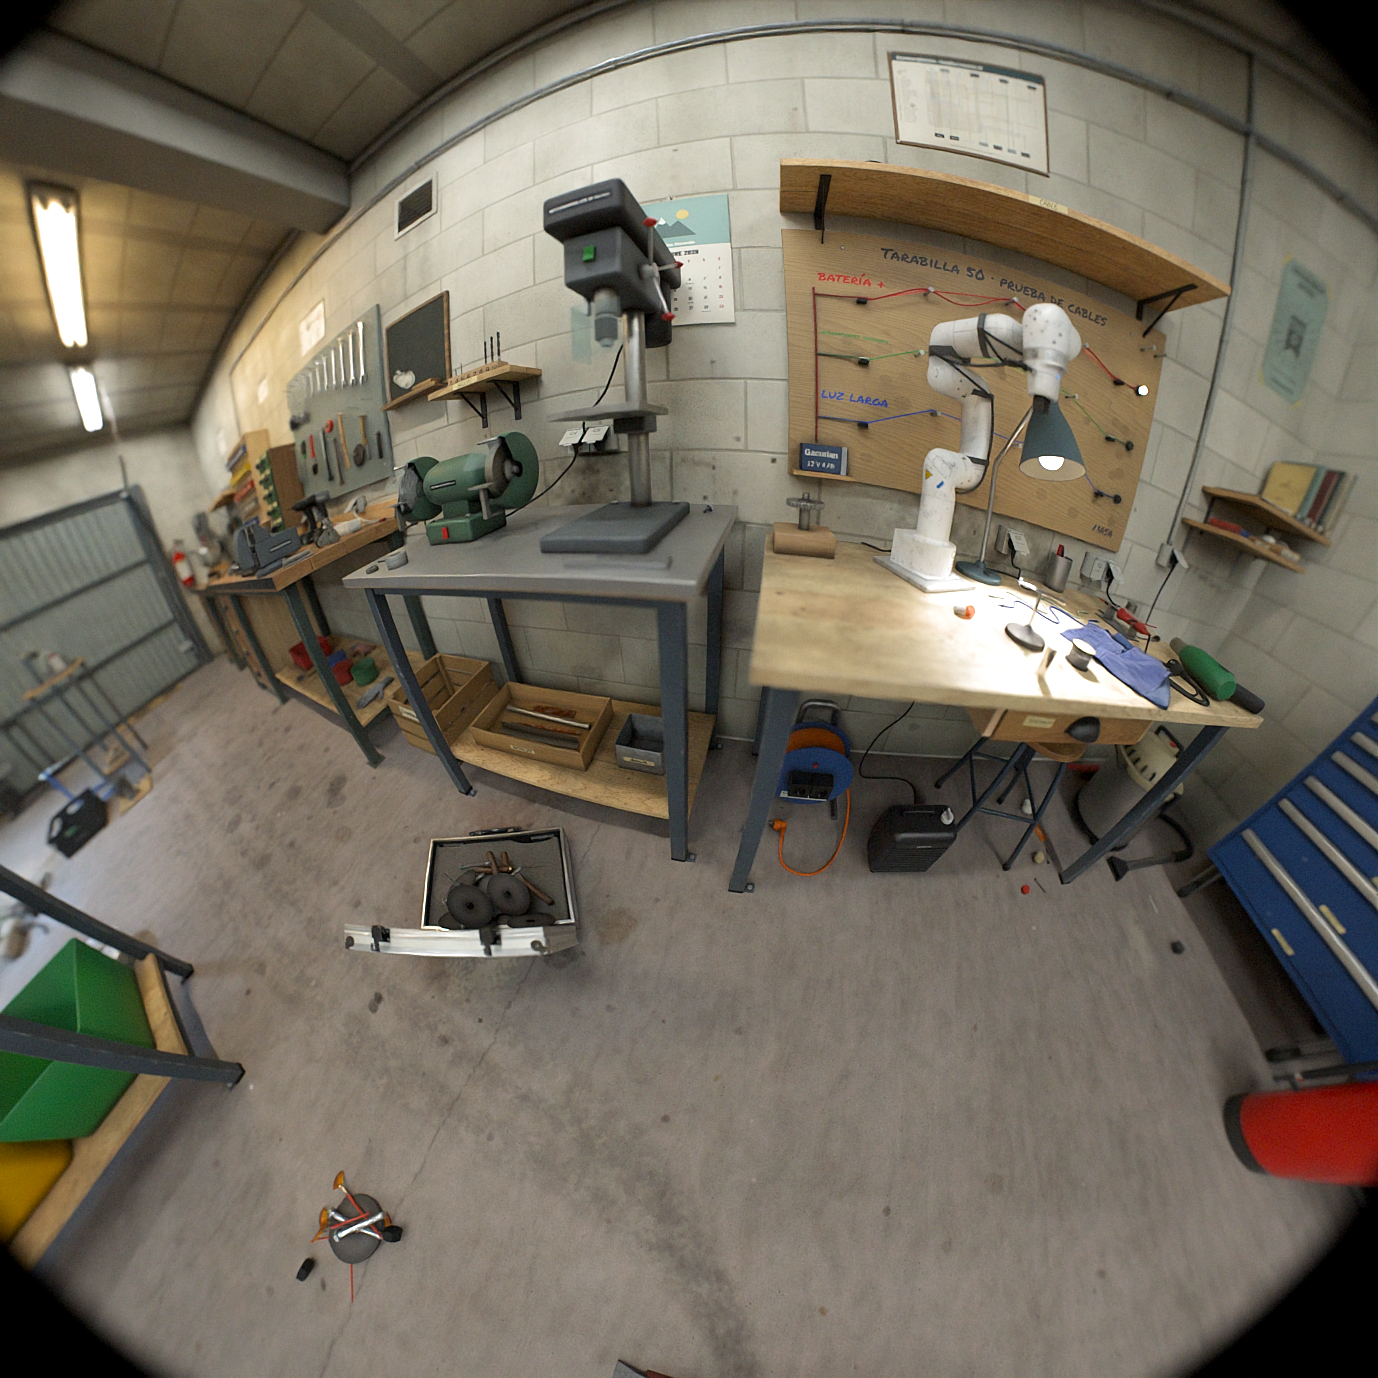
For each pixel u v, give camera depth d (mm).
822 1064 432
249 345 839
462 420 978
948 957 574
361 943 395
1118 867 523
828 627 516
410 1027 454
